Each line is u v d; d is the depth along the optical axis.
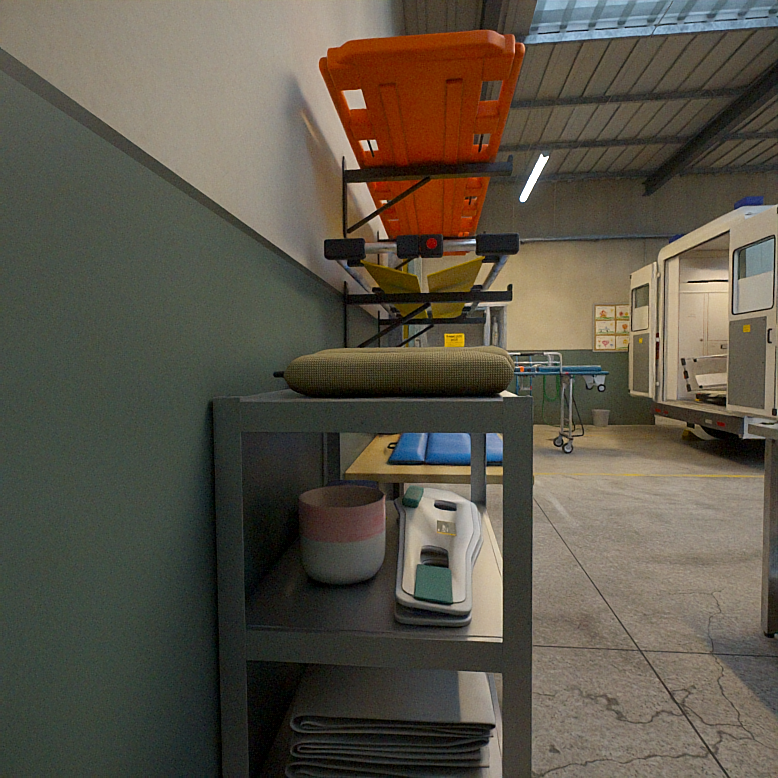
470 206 1.911
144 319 0.488
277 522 0.884
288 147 0.959
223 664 0.637
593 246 8.146
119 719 0.446
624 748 1.342
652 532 3.039
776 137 6.405
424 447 1.749
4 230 0.331
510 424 0.587
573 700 1.535
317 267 1.184
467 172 1.454
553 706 1.510
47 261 0.367
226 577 0.631
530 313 8.294
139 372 0.479
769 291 4.264
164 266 0.524
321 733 0.714
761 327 4.309
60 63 0.380
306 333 1.083
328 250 1.096
